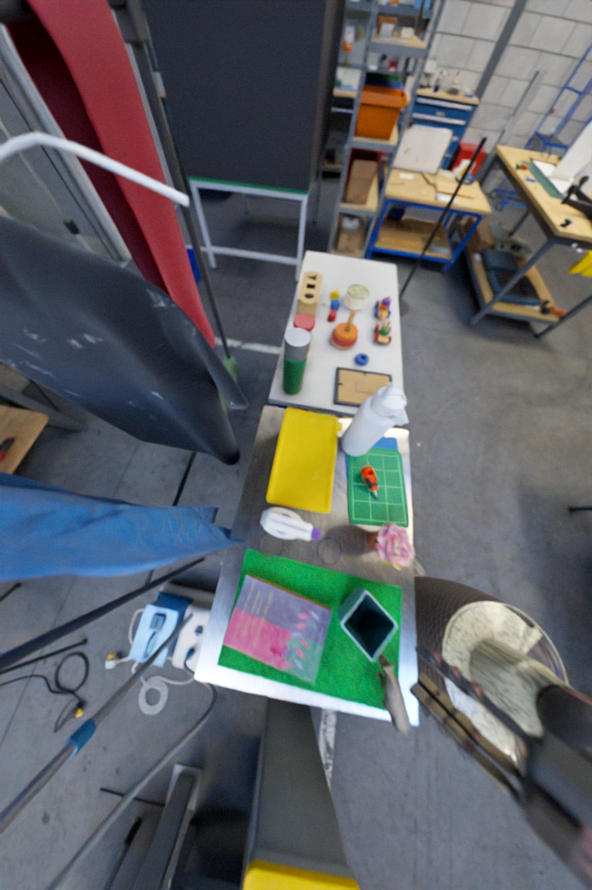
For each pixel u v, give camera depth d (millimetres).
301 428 561
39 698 1020
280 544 543
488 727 503
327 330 918
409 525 573
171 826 765
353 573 524
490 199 3558
